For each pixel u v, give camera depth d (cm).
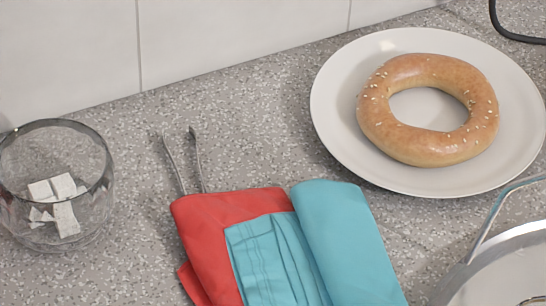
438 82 117.7
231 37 118.6
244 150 114.7
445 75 117.2
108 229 108.6
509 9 127.5
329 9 121.5
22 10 106.3
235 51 120.1
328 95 117.4
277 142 115.4
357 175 113.2
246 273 103.3
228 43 119.0
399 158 112.2
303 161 114.1
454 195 109.5
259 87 119.7
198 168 112.6
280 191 110.5
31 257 106.5
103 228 108.6
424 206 111.2
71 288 104.7
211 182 112.2
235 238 105.6
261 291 102.3
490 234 109.5
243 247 104.9
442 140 111.6
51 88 113.7
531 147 113.5
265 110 117.8
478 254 106.3
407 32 122.2
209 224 106.0
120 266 106.2
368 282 101.9
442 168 113.1
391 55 121.3
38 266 105.9
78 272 105.7
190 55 118.0
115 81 116.4
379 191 112.2
